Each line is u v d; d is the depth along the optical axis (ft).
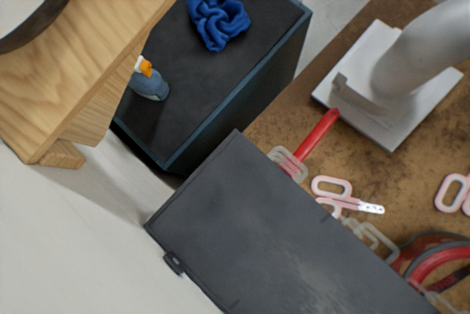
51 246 0.961
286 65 3.276
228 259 1.516
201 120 2.749
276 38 2.634
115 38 1.167
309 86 2.664
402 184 2.478
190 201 1.570
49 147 1.277
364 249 1.386
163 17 2.867
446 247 2.196
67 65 1.208
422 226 2.435
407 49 1.730
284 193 1.471
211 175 1.551
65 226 1.107
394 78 2.017
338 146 2.594
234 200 1.521
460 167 2.395
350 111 2.532
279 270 1.462
